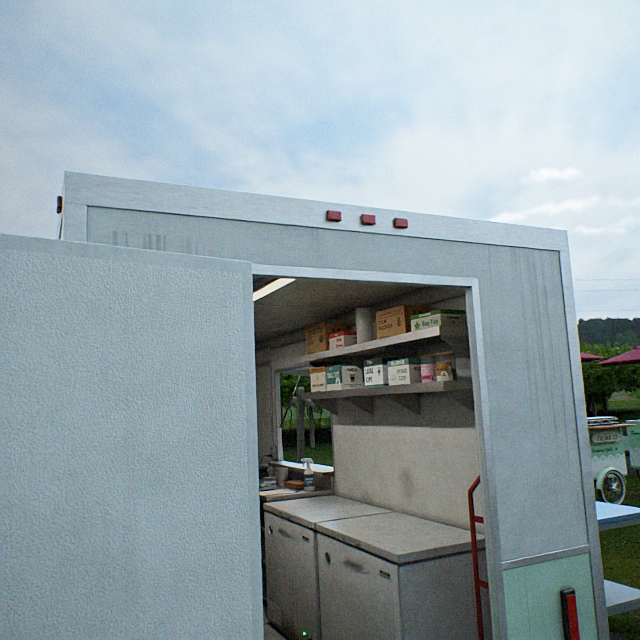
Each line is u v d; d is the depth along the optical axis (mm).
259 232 2092
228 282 1918
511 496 2412
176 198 1973
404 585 2807
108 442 1633
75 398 1598
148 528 1664
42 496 1519
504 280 2560
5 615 1438
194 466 1767
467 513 3300
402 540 3080
